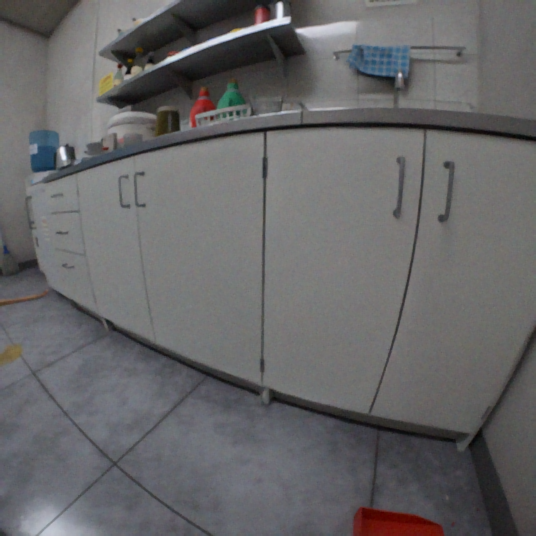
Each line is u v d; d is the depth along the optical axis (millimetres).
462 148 310
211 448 523
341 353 511
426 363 431
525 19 304
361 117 361
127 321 869
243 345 627
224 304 615
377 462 469
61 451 430
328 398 560
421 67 642
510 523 231
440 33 567
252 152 473
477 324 368
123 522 315
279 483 437
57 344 868
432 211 362
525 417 307
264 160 472
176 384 747
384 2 605
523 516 217
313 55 787
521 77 370
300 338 546
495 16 411
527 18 298
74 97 1524
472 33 519
